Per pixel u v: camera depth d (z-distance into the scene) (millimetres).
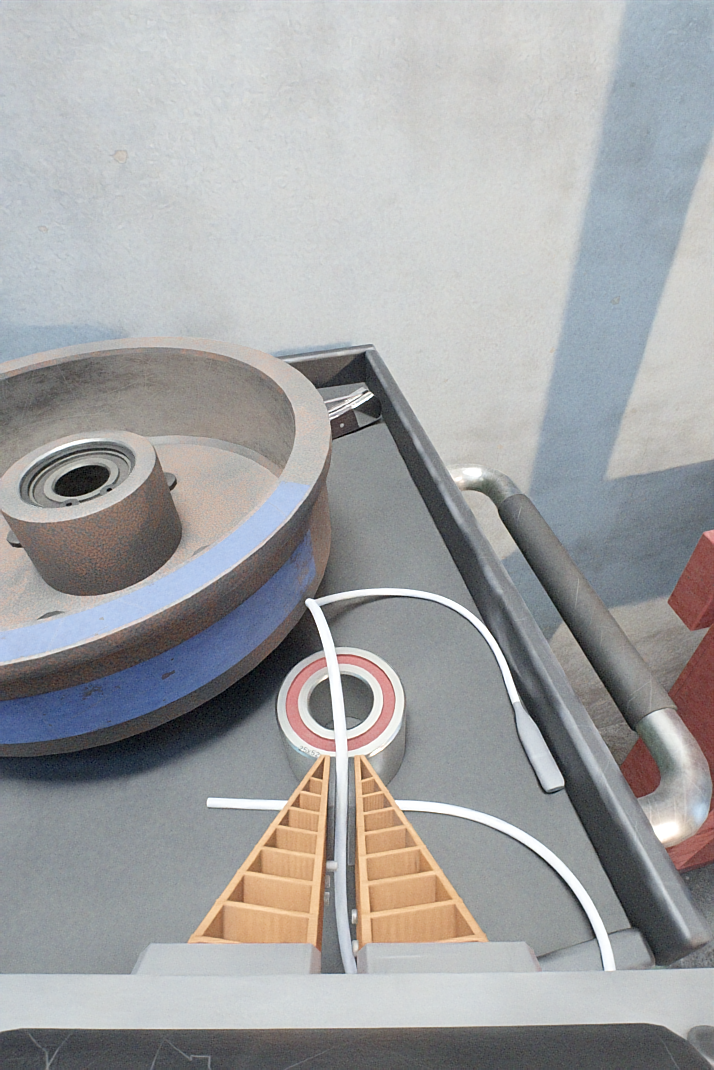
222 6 337
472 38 375
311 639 288
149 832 221
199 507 312
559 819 218
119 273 425
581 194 460
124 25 333
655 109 428
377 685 224
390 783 232
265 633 226
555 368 571
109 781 237
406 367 534
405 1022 63
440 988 68
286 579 225
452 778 232
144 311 447
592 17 380
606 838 200
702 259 524
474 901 199
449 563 323
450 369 545
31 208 385
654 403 632
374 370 443
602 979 70
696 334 581
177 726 255
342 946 164
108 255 415
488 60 385
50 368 316
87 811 228
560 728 222
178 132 375
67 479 266
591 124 426
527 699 251
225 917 102
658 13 386
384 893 110
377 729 212
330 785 158
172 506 278
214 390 328
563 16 377
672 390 625
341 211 430
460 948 86
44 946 194
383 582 314
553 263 495
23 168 369
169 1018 63
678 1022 63
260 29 348
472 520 305
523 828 217
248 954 85
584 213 471
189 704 215
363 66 372
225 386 321
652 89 418
